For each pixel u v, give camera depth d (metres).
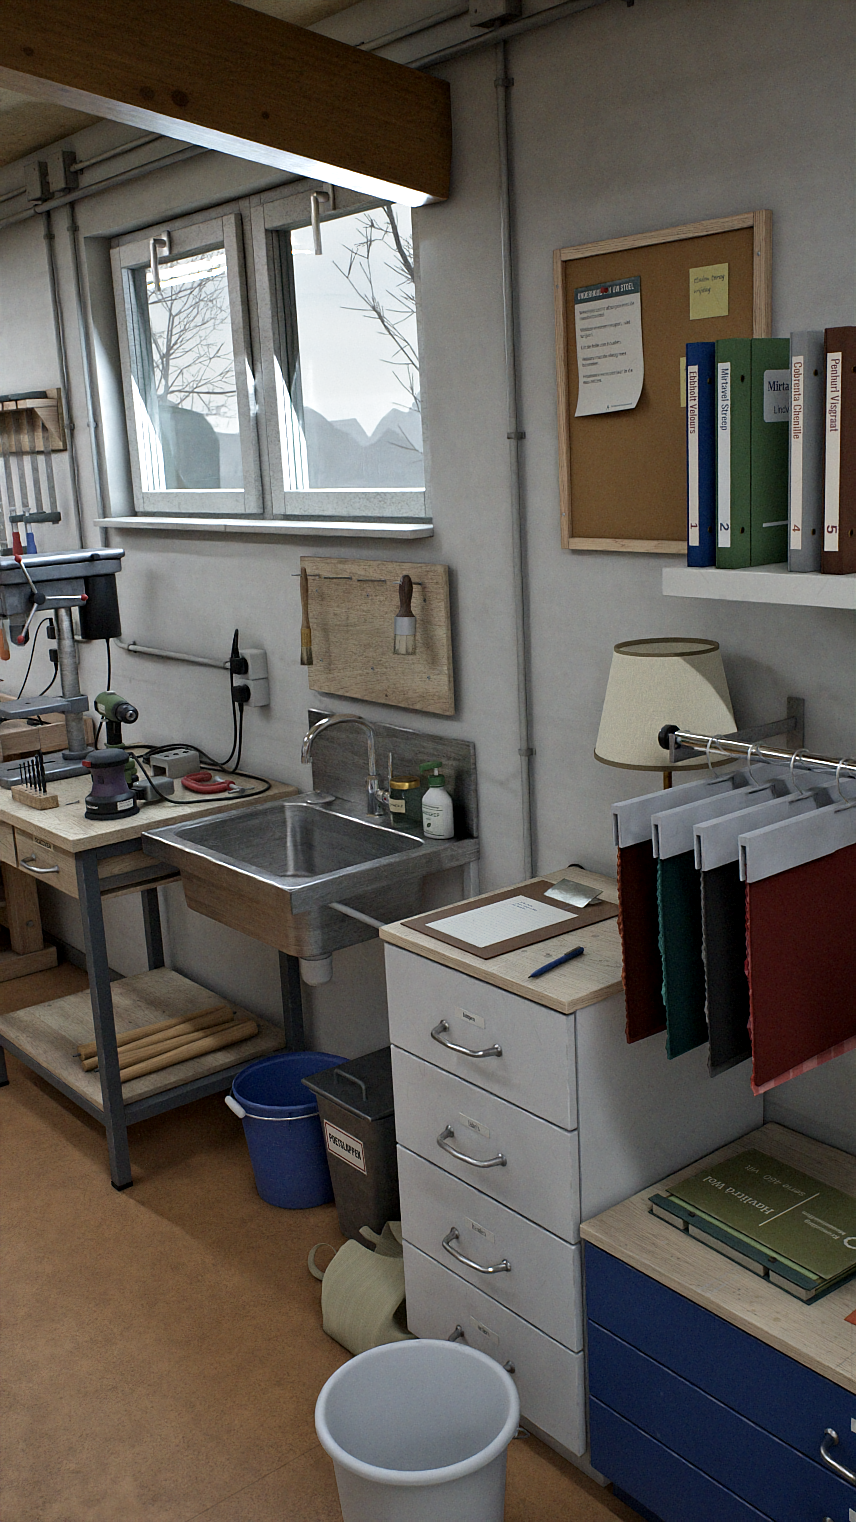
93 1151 3.372
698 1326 1.904
